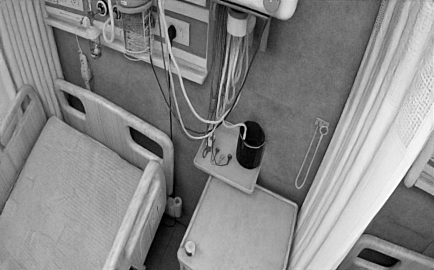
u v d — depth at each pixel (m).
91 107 1.489
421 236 1.130
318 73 0.987
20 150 1.418
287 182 1.366
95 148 1.449
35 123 1.498
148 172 1.113
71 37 1.516
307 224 1.088
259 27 0.995
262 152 1.268
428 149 0.405
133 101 1.567
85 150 1.441
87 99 1.465
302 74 1.021
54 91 1.695
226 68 0.876
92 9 1.234
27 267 1.165
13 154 1.367
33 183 1.365
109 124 1.492
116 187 1.346
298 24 0.924
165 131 1.581
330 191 0.914
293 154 1.252
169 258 1.943
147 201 1.187
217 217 1.303
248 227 1.282
